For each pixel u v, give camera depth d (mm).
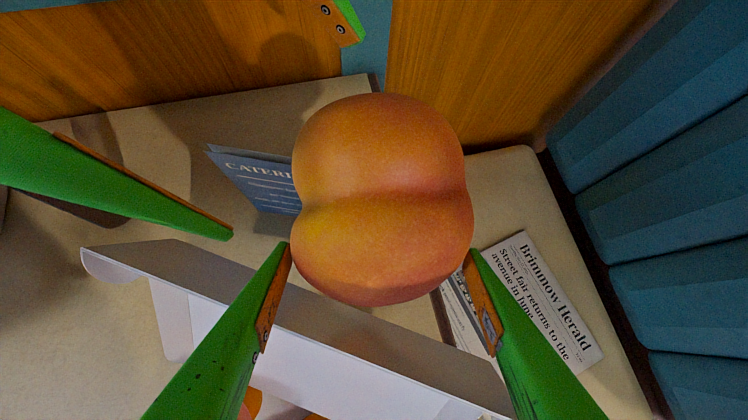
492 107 699
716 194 450
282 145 442
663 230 539
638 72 522
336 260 108
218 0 350
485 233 717
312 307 178
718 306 477
